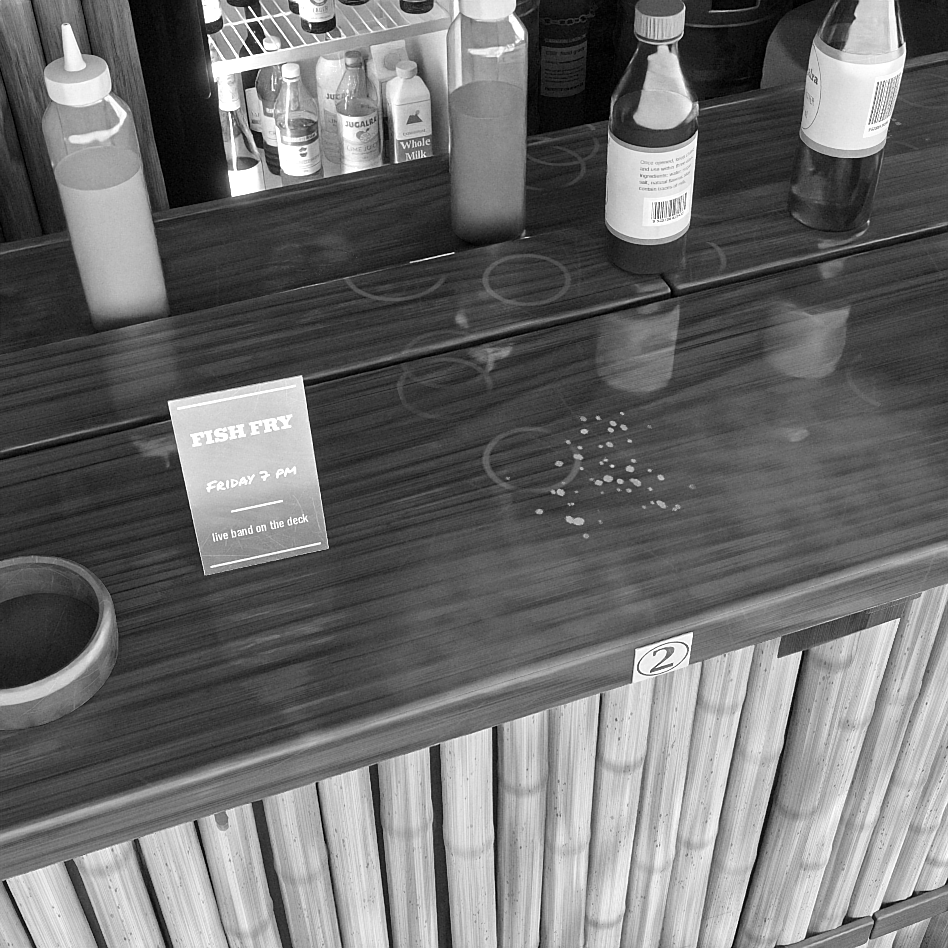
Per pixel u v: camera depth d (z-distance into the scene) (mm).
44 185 2175
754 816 1247
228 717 754
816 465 893
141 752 739
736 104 1302
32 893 952
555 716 1055
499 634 794
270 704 760
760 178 1215
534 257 1064
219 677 774
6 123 2089
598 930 1300
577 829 1154
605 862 1219
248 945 1086
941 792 1360
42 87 2075
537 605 810
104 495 880
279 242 1152
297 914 1086
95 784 724
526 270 1052
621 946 1371
